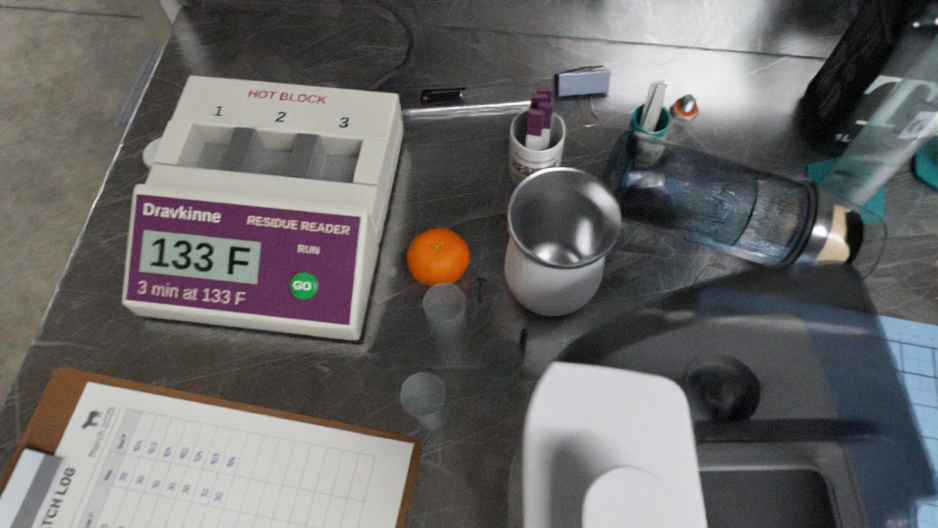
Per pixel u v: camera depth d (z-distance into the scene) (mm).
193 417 544
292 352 572
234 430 538
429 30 737
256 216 553
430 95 683
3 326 1536
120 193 647
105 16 1975
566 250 602
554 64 712
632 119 607
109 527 507
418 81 704
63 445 535
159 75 714
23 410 553
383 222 613
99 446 534
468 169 653
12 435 544
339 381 560
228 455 530
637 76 703
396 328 580
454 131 674
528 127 570
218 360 570
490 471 525
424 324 581
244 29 742
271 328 569
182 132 601
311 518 508
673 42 716
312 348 573
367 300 580
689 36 706
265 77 710
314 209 550
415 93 697
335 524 505
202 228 556
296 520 507
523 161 600
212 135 620
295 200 553
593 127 674
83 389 557
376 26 741
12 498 507
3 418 550
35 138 1776
